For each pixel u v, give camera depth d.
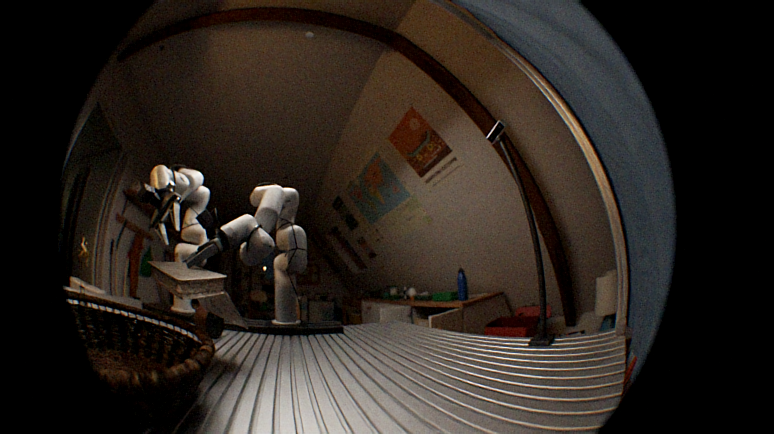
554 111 0.524
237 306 3.700
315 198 3.265
